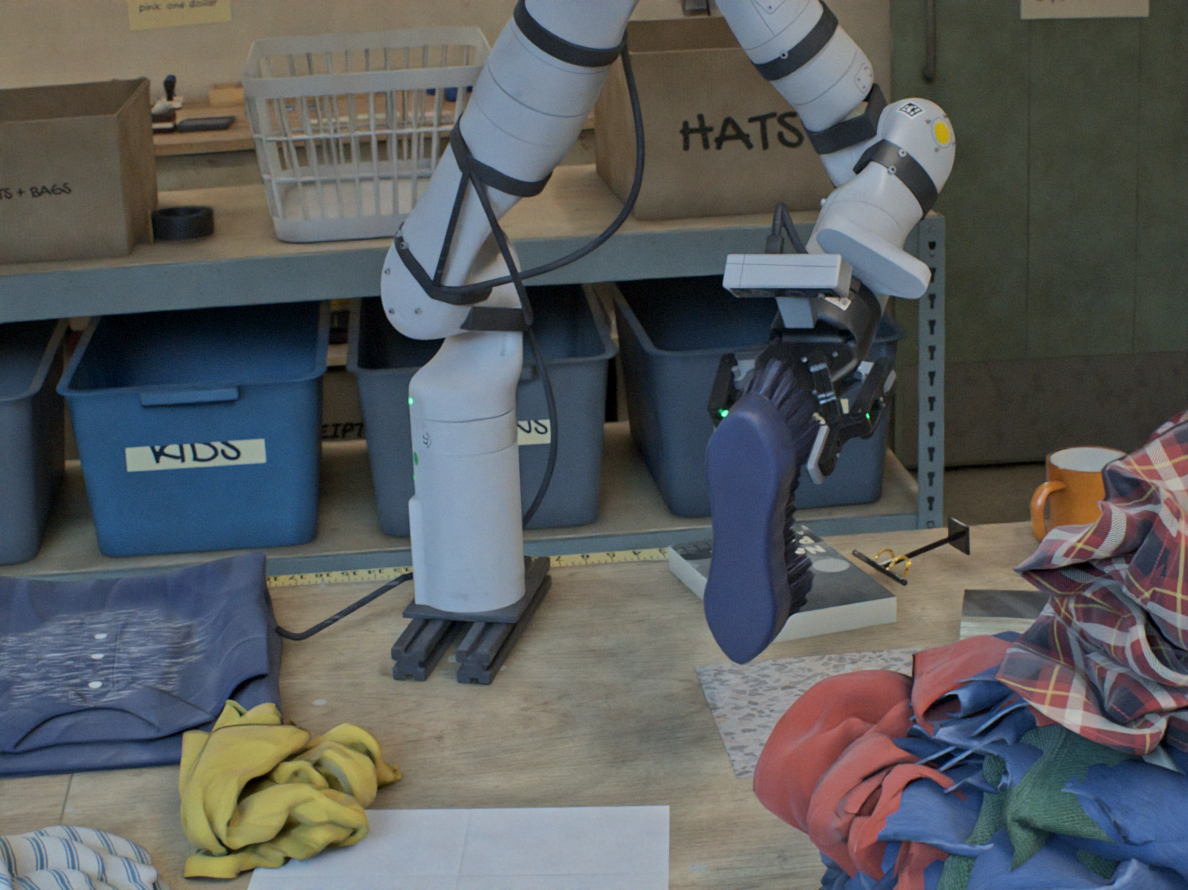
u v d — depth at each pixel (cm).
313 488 326.0
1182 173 504.5
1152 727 129.5
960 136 498.3
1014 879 128.4
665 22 352.9
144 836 165.0
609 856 159.7
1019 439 521.1
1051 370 516.5
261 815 157.6
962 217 504.0
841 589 201.2
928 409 325.7
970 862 131.7
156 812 168.8
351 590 212.7
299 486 323.8
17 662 193.1
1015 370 515.9
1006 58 493.6
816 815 141.0
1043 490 207.3
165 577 206.9
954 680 142.7
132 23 513.0
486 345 193.2
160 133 469.1
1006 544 217.8
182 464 320.1
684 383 324.0
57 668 191.6
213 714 182.1
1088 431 521.7
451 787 171.5
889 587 208.1
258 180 463.6
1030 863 129.3
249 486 322.9
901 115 174.4
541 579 203.8
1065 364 516.3
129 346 365.0
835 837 139.7
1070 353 515.7
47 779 174.8
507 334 192.0
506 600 197.2
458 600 196.1
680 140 318.7
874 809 137.9
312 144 309.7
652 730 180.1
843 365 163.6
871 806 138.2
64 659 193.0
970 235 505.4
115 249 313.5
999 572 210.6
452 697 187.9
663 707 184.3
